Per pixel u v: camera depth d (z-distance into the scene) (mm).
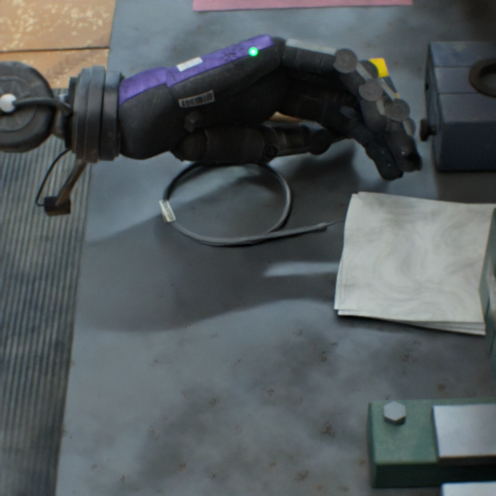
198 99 1061
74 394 1027
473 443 917
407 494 950
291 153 1190
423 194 1182
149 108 1053
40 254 2329
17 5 2914
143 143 1076
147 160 1226
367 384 1026
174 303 1095
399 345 1054
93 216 1174
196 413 1010
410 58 1330
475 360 1040
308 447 984
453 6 1397
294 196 1185
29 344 2176
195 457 980
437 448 916
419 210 1152
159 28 1380
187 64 1061
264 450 983
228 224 1161
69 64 2743
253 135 1156
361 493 952
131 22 1390
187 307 1091
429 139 1237
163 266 1126
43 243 2349
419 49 1341
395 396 1016
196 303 1094
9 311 2232
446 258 1110
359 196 1165
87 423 1006
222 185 1198
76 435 998
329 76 1106
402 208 1153
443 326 1061
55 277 2287
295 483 960
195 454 982
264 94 1110
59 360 2150
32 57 2767
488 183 1190
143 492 958
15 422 2058
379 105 1068
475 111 1157
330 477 963
